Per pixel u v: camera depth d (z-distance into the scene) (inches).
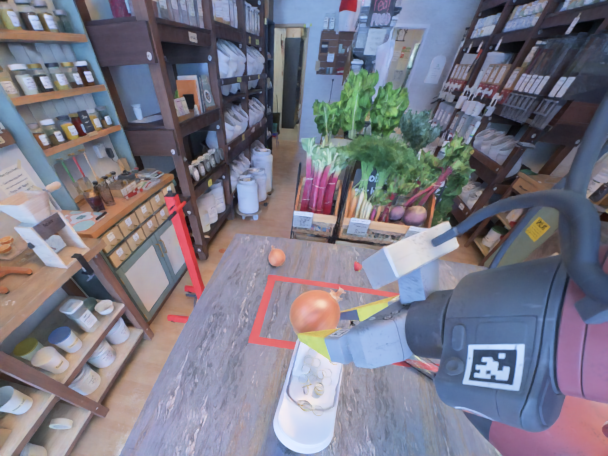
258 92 126.72
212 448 22.25
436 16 150.00
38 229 33.43
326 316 11.72
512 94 81.16
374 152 39.56
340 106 48.43
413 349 6.99
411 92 186.22
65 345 45.94
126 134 62.16
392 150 38.43
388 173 42.50
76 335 51.54
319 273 38.54
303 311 11.99
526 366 3.97
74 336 47.45
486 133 103.95
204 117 73.67
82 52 47.43
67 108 49.48
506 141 92.49
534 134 75.81
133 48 46.85
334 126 50.29
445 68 169.78
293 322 12.76
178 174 70.55
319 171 44.07
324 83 194.39
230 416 24.18
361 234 48.06
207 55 69.79
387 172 42.38
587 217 3.03
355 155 42.38
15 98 36.88
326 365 17.04
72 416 51.81
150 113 74.83
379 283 6.24
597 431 8.10
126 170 67.38
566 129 72.52
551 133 74.39
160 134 60.76
